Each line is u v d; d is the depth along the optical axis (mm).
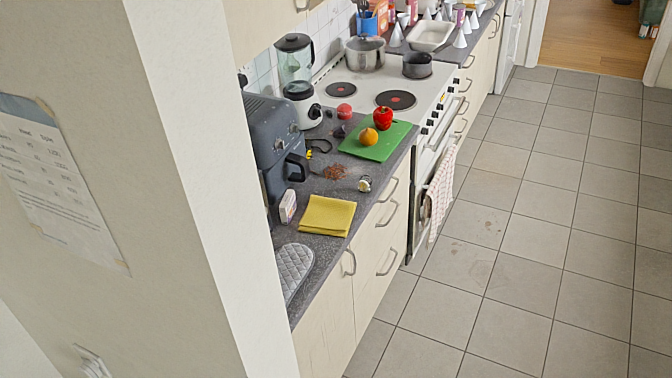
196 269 623
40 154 631
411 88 2277
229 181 596
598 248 2635
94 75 477
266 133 1526
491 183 3102
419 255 2679
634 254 2586
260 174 1425
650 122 3512
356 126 2040
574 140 3399
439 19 2743
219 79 534
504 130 3543
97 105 506
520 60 4271
